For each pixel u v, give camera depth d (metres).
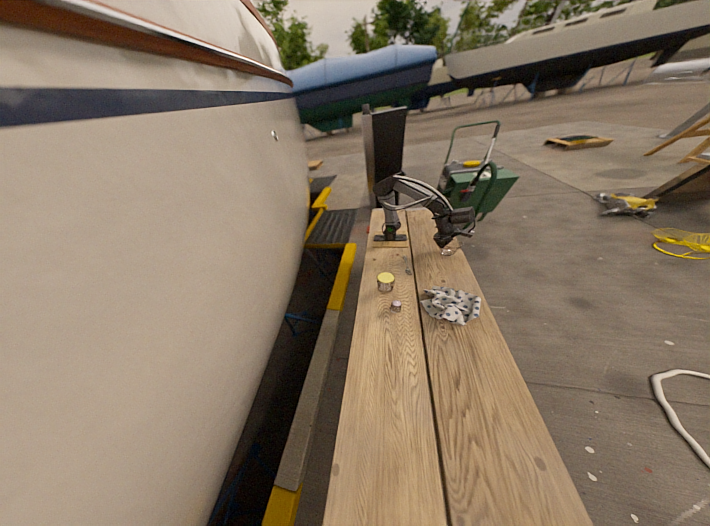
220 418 0.405
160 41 0.271
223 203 0.392
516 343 0.983
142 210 0.249
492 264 1.425
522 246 1.521
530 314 1.088
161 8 0.302
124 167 0.233
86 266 0.197
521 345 0.972
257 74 0.622
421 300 0.656
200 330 0.333
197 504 0.367
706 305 0.977
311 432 0.794
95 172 0.207
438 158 3.841
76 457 0.189
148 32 0.251
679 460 0.631
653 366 0.825
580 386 0.813
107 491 0.213
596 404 0.763
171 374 0.283
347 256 1.670
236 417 0.484
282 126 0.802
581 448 0.683
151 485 0.262
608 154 2.644
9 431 0.153
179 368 0.296
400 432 0.407
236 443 0.539
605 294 1.108
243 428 0.587
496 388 0.438
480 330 0.545
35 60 0.174
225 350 0.401
